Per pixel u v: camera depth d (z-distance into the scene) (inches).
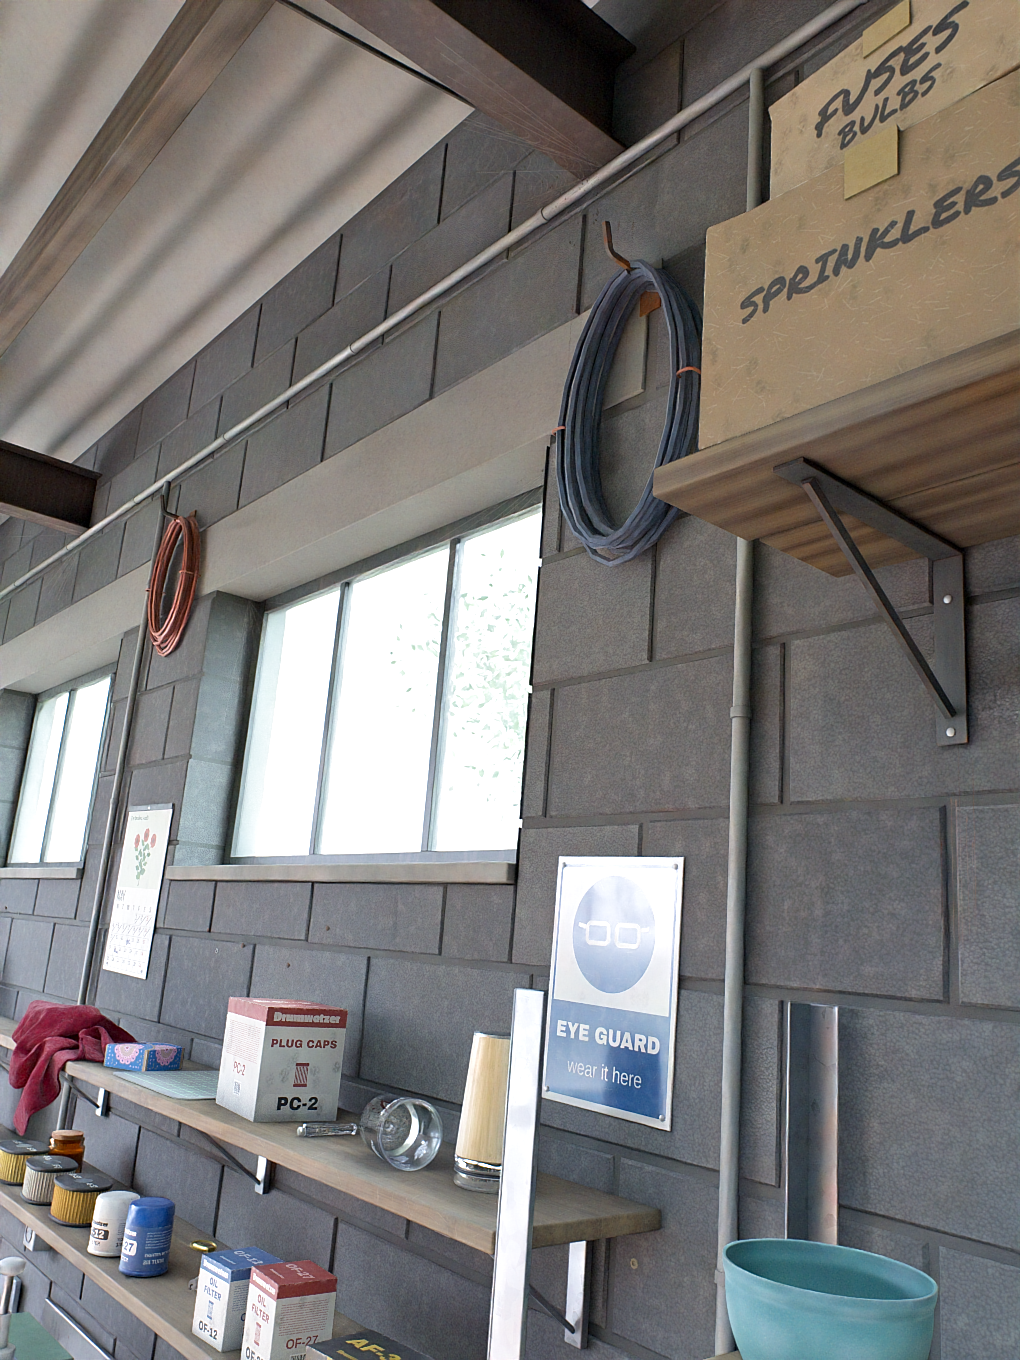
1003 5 33.64
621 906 52.50
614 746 55.48
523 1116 31.60
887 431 33.81
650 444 58.30
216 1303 56.65
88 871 111.55
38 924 120.29
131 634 117.59
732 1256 34.39
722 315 39.33
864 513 39.37
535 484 72.96
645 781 53.25
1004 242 31.59
